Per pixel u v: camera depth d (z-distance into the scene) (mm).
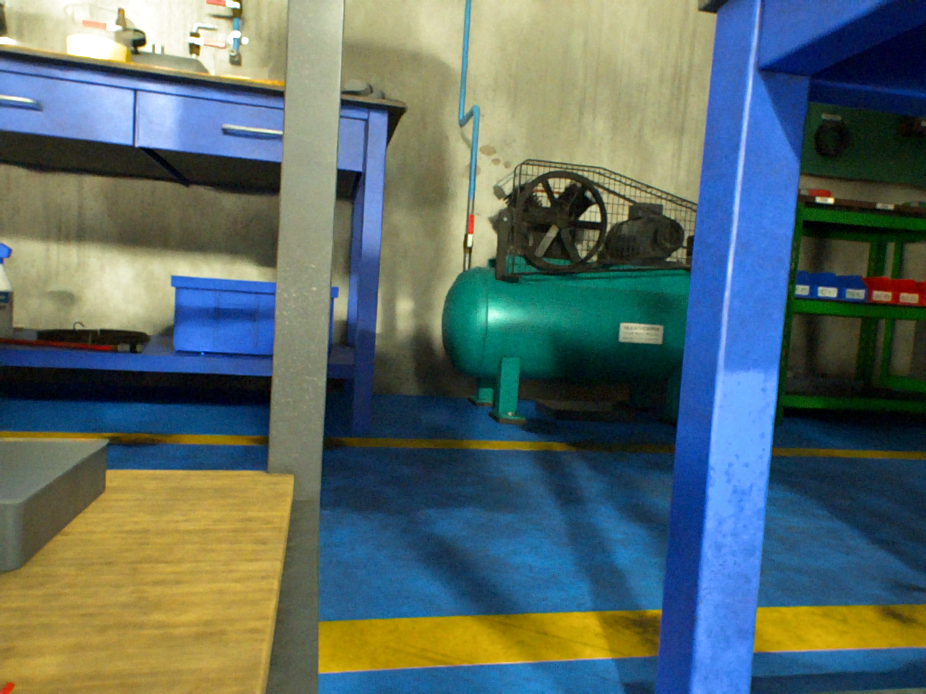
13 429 1545
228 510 411
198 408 1950
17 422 1619
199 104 1615
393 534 1012
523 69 2496
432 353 2511
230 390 2333
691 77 2639
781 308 477
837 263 2845
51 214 2209
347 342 2362
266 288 1754
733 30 477
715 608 486
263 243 2352
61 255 2224
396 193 2435
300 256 492
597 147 2582
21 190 2186
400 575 864
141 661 243
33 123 1546
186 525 381
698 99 2653
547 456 1619
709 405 480
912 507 1390
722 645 489
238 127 1604
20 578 304
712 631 487
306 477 506
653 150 2631
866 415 2835
